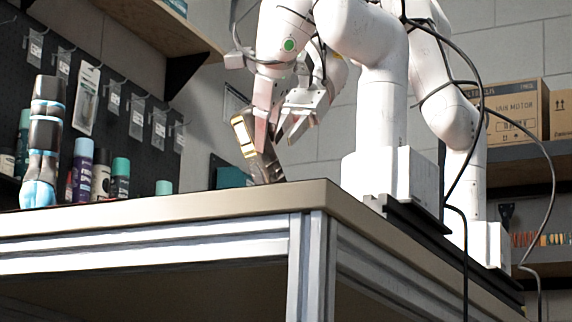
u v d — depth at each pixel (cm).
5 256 150.0
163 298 184.6
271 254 127.6
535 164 383.0
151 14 365.5
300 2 179.6
